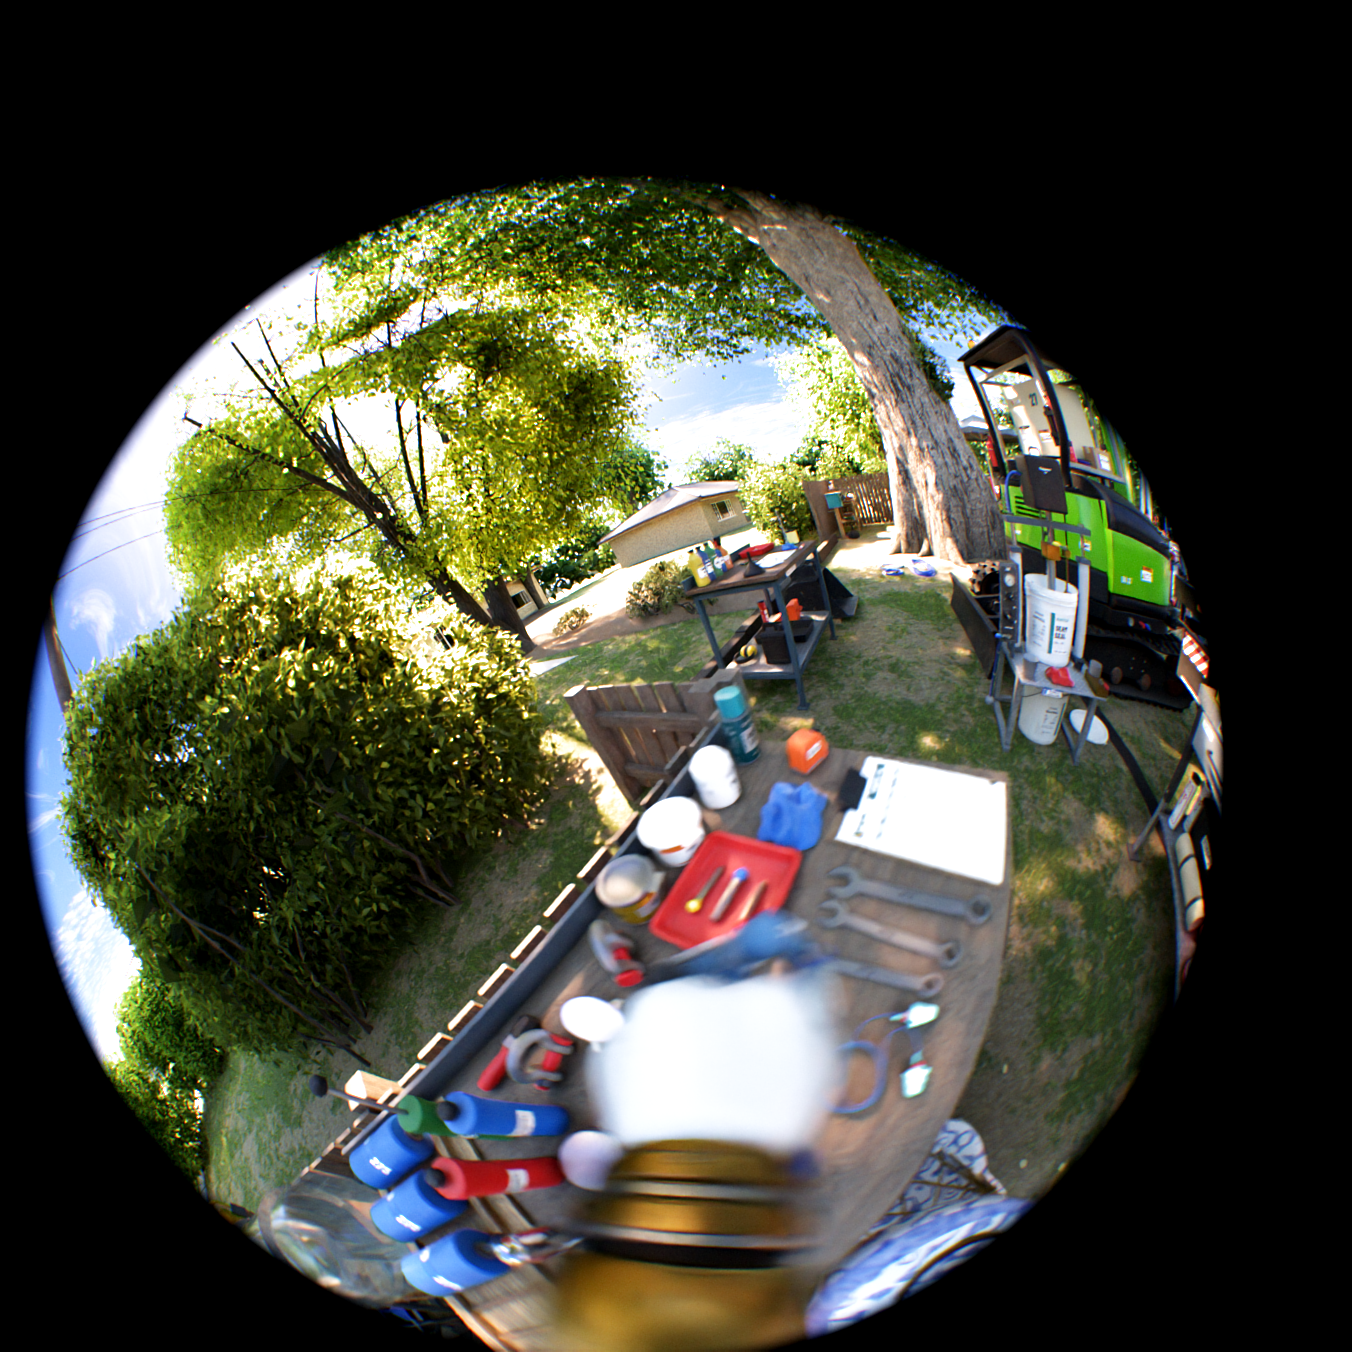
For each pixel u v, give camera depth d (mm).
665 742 1566
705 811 684
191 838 757
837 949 368
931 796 437
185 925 641
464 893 2007
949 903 308
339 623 1673
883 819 465
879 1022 264
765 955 124
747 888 509
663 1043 75
